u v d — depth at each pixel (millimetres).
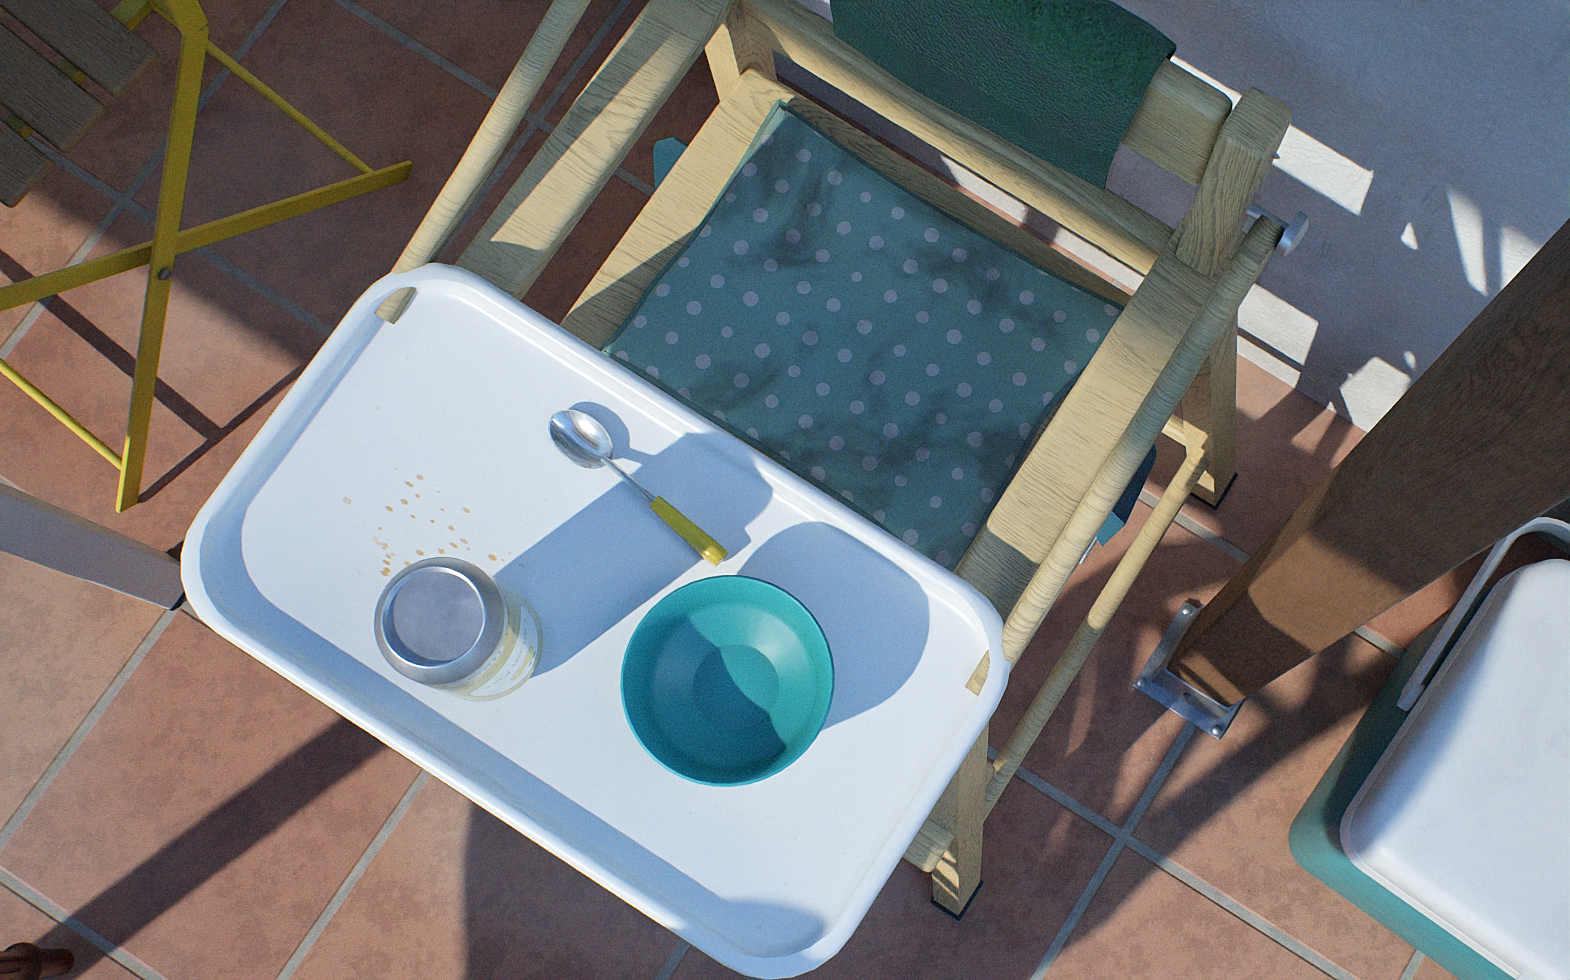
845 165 1228
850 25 1006
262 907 1673
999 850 1704
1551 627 1396
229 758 1699
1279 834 1715
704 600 982
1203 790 1721
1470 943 1413
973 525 1186
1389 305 1502
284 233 1801
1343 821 1438
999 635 996
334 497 1014
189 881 1676
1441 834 1362
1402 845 1360
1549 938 1350
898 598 1012
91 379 1766
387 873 1683
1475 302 1407
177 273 1790
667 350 1198
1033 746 1724
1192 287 1067
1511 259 1313
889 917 1689
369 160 1819
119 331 1777
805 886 980
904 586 1014
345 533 1010
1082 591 1755
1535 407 681
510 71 1843
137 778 1693
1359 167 1320
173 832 1684
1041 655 1742
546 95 1839
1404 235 1375
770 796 989
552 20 1019
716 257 1211
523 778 987
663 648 984
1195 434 1495
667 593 1009
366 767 1701
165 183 1452
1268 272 1585
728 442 1013
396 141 1824
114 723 1702
